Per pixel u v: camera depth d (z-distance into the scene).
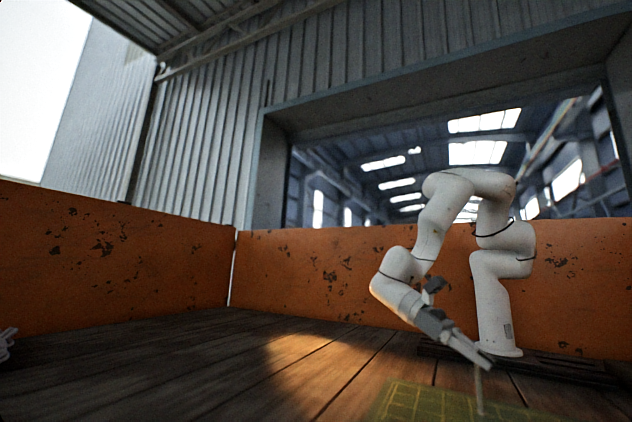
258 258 1.645
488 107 2.746
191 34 4.050
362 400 0.534
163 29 3.982
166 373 0.628
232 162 3.170
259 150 2.961
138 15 3.728
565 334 0.945
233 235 1.752
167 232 1.341
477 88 2.499
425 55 2.343
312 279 1.445
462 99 2.601
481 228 0.812
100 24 6.532
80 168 5.063
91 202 1.065
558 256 1.003
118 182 4.273
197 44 4.234
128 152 4.418
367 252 1.342
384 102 2.772
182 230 1.418
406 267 0.642
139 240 1.218
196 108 3.805
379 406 0.509
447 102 2.662
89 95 5.831
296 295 1.465
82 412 0.463
